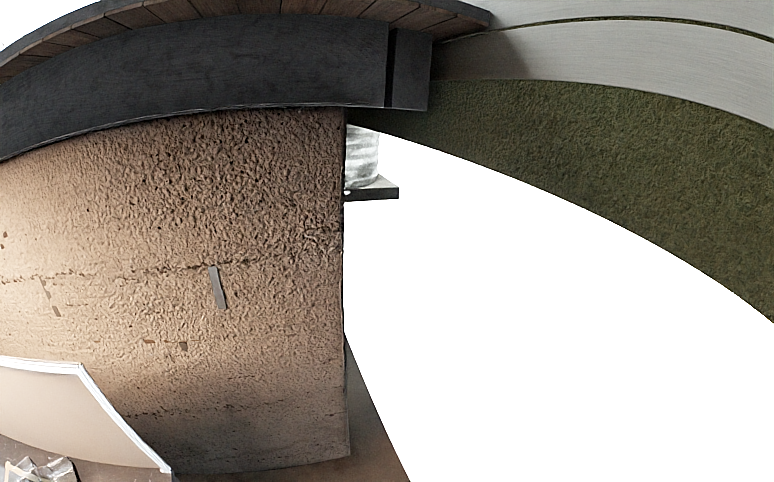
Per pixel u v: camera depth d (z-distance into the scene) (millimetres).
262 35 484
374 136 1902
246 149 662
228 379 917
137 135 534
